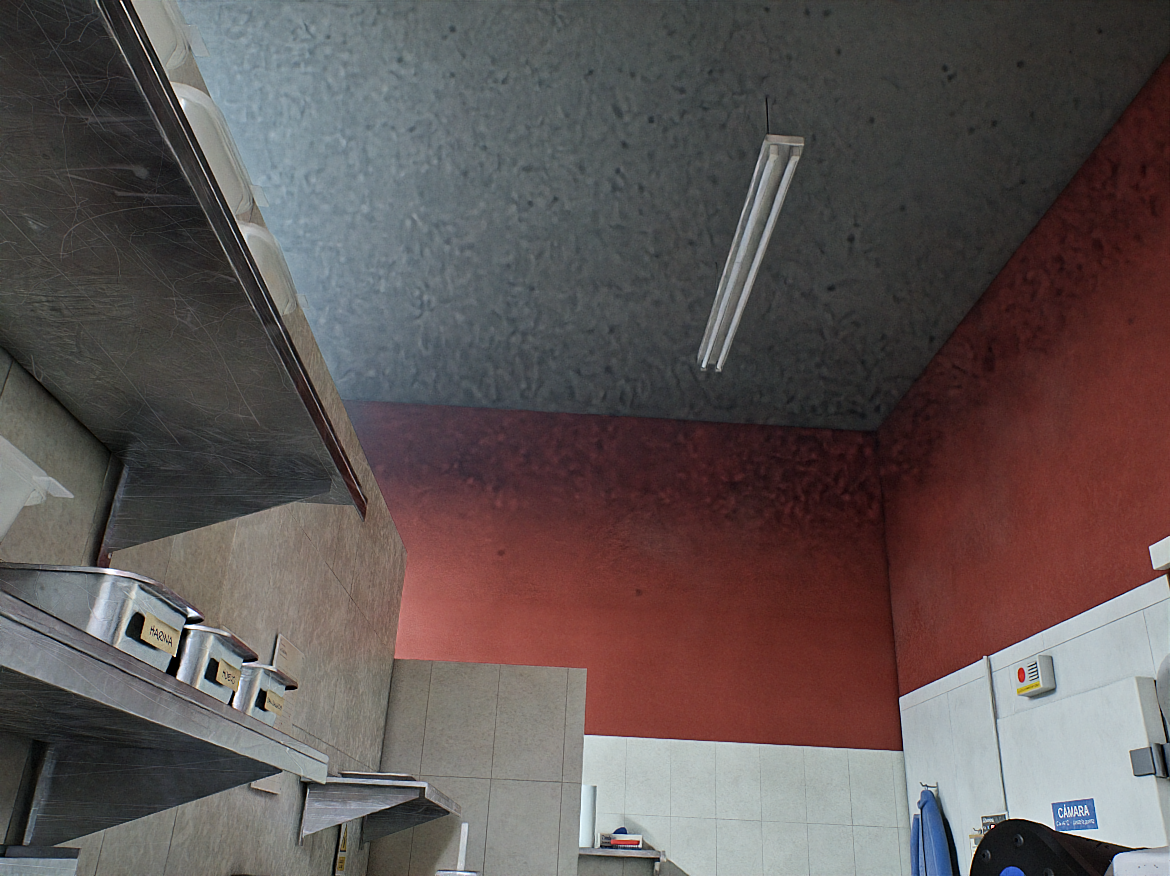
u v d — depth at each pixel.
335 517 2.439
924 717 5.063
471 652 5.449
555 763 3.345
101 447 1.188
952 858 4.615
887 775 5.275
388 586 3.264
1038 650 3.915
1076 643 3.633
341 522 2.509
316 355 2.166
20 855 1.004
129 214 0.744
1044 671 3.778
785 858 5.074
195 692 0.737
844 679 5.490
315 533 2.251
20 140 0.671
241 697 0.988
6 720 0.898
